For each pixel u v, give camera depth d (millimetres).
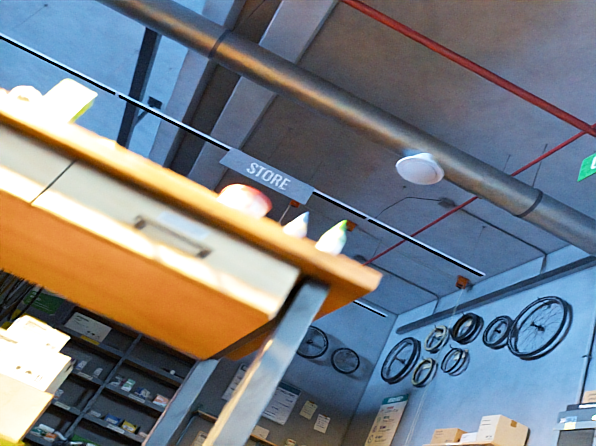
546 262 5760
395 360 7328
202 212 1078
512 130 4649
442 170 3981
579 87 4104
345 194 6203
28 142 1058
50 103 1103
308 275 1144
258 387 1004
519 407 4699
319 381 7399
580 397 4193
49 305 6771
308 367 7439
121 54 5567
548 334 4988
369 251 7024
